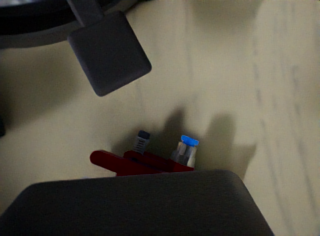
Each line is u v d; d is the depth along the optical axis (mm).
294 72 238
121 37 189
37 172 219
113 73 187
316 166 234
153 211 52
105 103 226
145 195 57
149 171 207
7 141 219
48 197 57
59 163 221
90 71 186
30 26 206
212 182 61
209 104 232
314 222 230
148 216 50
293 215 229
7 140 219
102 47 188
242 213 50
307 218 230
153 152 226
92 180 64
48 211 53
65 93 225
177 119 229
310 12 243
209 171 66
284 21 241
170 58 232
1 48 221
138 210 52
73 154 222
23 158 219
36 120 222
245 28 238
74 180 64
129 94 228
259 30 239
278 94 236
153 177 64
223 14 238
